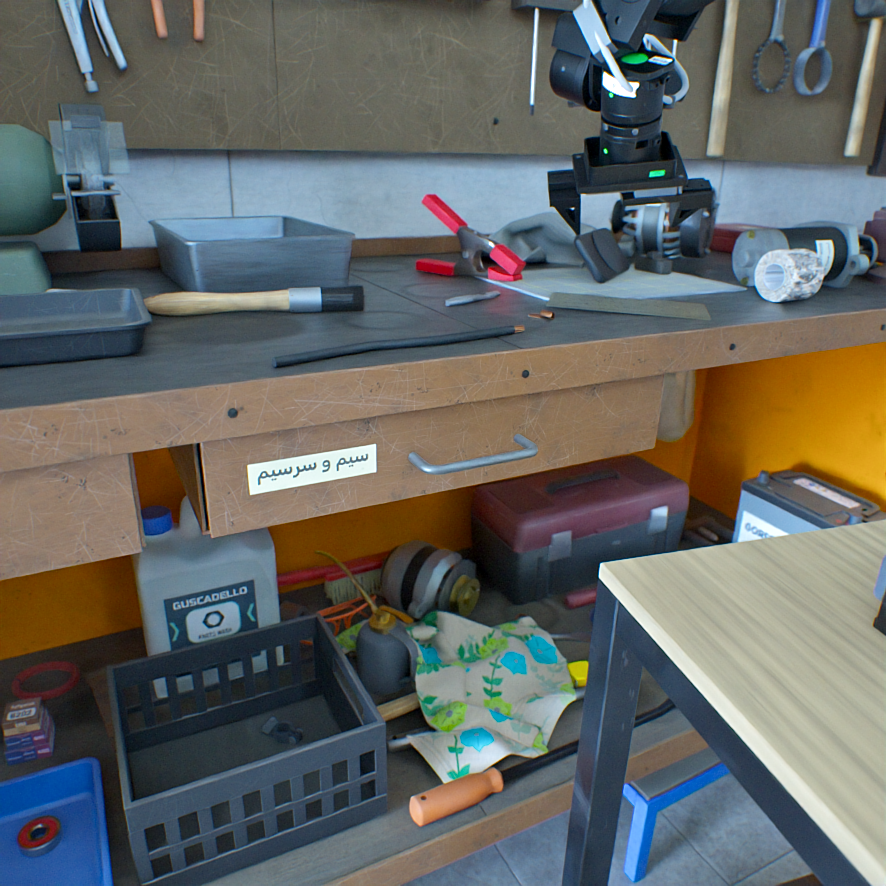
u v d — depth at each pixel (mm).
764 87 1390
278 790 911
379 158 1158
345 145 1091
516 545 1257
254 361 602
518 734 1001
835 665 532
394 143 1124
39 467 513
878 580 571
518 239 1156
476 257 1006
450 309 812
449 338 664
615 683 673
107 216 887
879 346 1277
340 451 618
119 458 536
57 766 882
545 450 723
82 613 1176
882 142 1639
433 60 1107
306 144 1065
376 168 1162
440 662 1149
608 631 657
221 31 965
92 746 978
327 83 1049
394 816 889
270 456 591
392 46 1072
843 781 431
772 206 1586
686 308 841
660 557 672
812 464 1437
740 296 932
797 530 1268
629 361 715
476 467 641
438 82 1122
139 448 527
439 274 1036
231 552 1029
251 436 578
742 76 1384
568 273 1050
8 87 880
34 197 812
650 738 1017
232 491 586
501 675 1090
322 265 855
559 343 680
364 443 627
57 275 975
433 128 1144
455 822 882
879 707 491
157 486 1162
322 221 1152
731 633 567
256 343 657
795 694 503
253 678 1009
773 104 1442
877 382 1290
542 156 1289
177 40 945
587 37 636
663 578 639
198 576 1012
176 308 743
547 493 1352
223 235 1038
